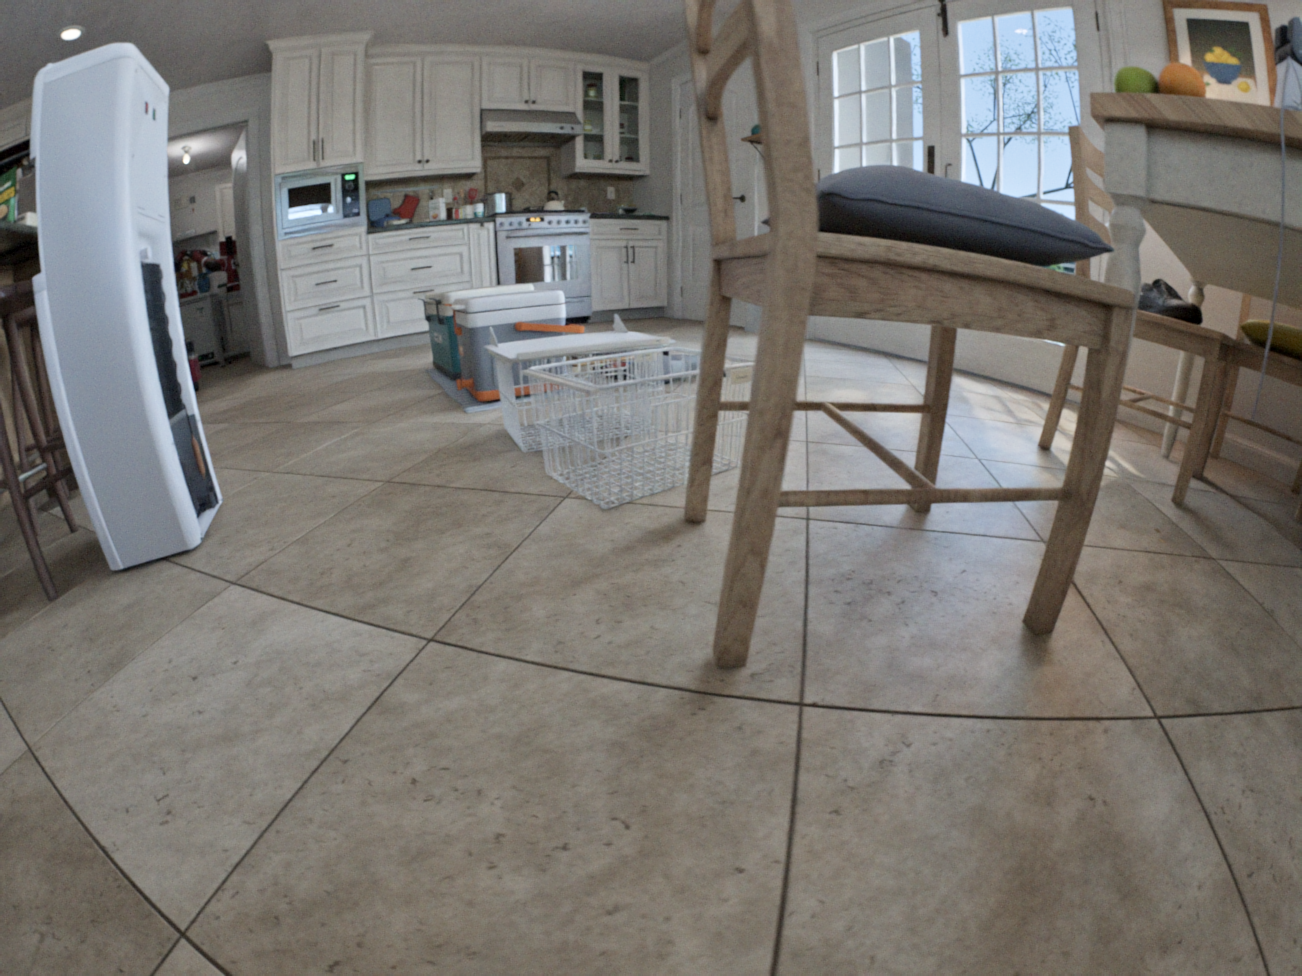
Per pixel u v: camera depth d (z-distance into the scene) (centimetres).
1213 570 71.3
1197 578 69.5
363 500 104.0
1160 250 139.6
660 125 388.3
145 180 58.6
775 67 33.7
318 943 27.5
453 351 204.6
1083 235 42.2
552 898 34.6
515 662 60.6
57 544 83.1
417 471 118.6
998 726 48.4
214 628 62.0
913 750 47.1
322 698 52.6
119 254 55.4
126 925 22.0
